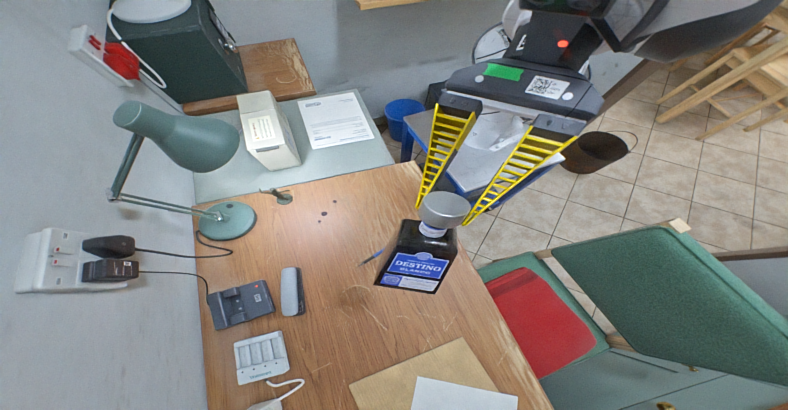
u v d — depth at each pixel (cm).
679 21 14.7
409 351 57.0
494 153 87.5
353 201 73.5
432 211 20.0
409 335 58.4
